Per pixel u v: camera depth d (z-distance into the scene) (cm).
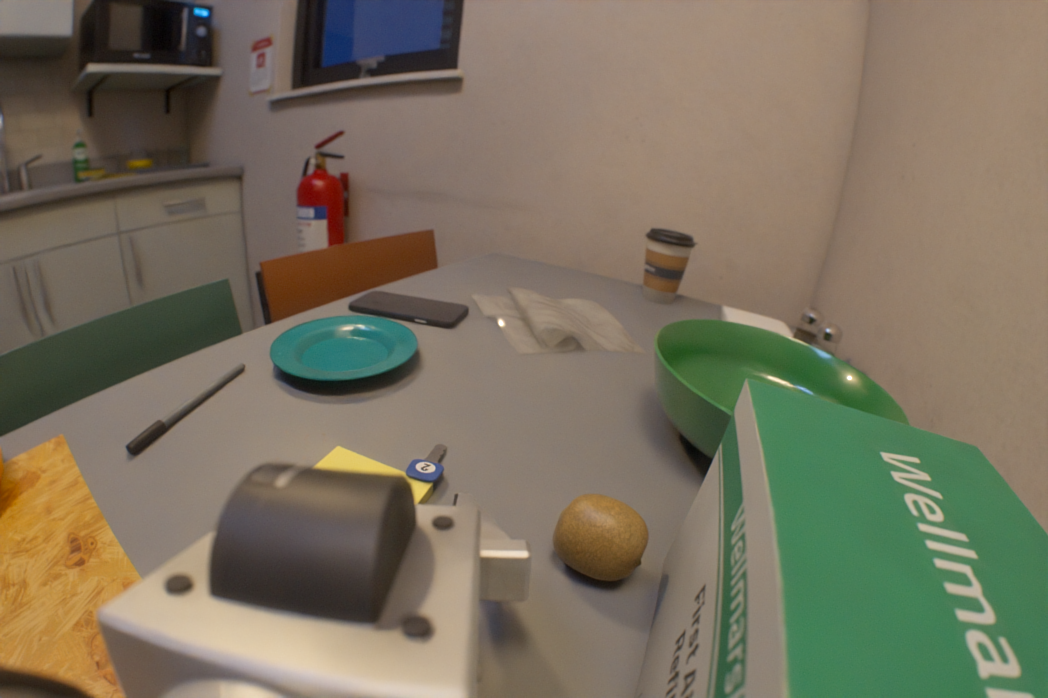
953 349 24.5
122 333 34.4
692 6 62.6
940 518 8.5
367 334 44.4
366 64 108.0
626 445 32.1
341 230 116.2
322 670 5.0
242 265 158.5
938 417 24.8
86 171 104.6
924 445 12.2
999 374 18.0
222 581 6.3
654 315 63.2
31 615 11.1
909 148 35.8
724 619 9.4
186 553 7.5
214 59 131.3
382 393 35.6
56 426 23.6
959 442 12.4
